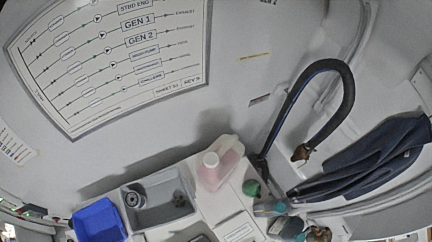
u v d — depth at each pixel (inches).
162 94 17.14
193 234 18.65
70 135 11.47
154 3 8.43
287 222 16.38
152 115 19.10
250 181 23.44
